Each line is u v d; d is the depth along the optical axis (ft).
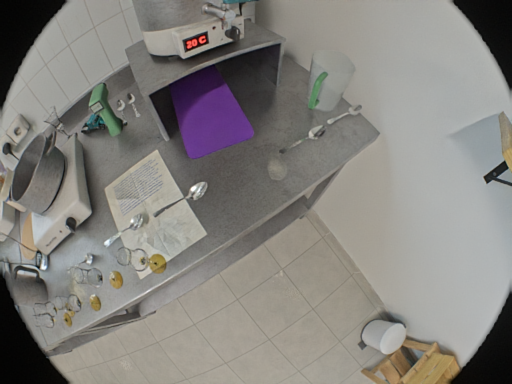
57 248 1.152
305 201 3.786
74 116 1.598
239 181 1.452
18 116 0.869
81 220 1.221
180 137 1.597
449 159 1.175
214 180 1.451
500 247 0.772
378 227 2.596
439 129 1.147
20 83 0.690
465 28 0.422
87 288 1.065
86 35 1.021
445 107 0.989
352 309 3.603
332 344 3.291
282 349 3.282
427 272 1.930
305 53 1.977
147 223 1.308
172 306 3.568
